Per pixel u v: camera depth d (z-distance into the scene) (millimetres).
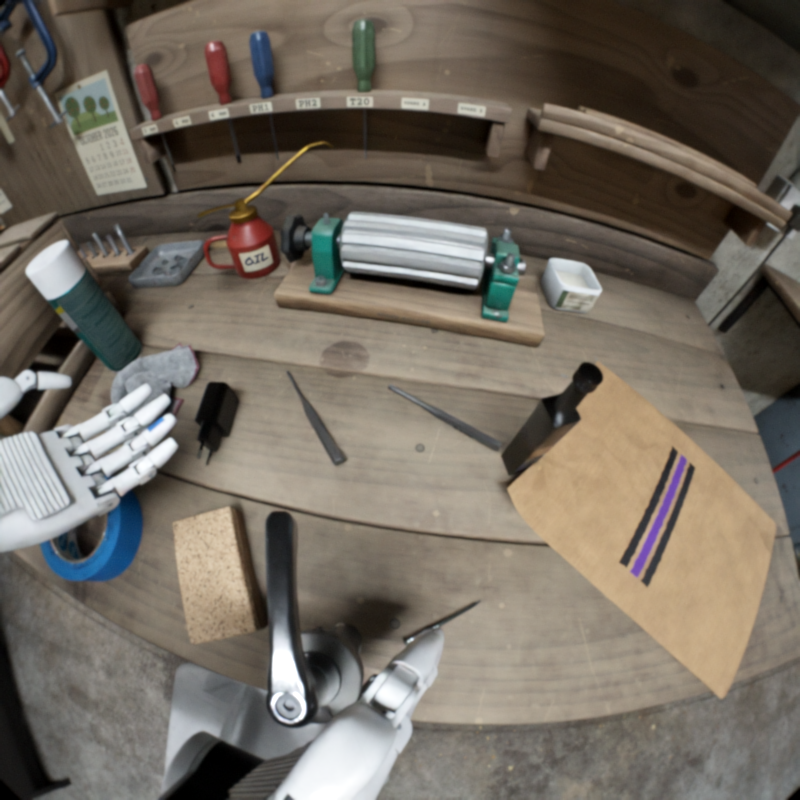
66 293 244
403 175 451
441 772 626
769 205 255
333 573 253
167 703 665
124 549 223
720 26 160
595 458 320
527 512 284
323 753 54
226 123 384
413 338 407
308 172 459
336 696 113
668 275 490
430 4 238
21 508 112
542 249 518
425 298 410
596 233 467
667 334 450
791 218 283
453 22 255
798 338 511
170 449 212
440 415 335
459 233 351
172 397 339
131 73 299
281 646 93
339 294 409
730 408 369
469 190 456
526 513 283
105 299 302
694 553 255
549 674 205
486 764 637
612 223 445
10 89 224
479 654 218
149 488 280
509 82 309
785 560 235
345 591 245
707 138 281
